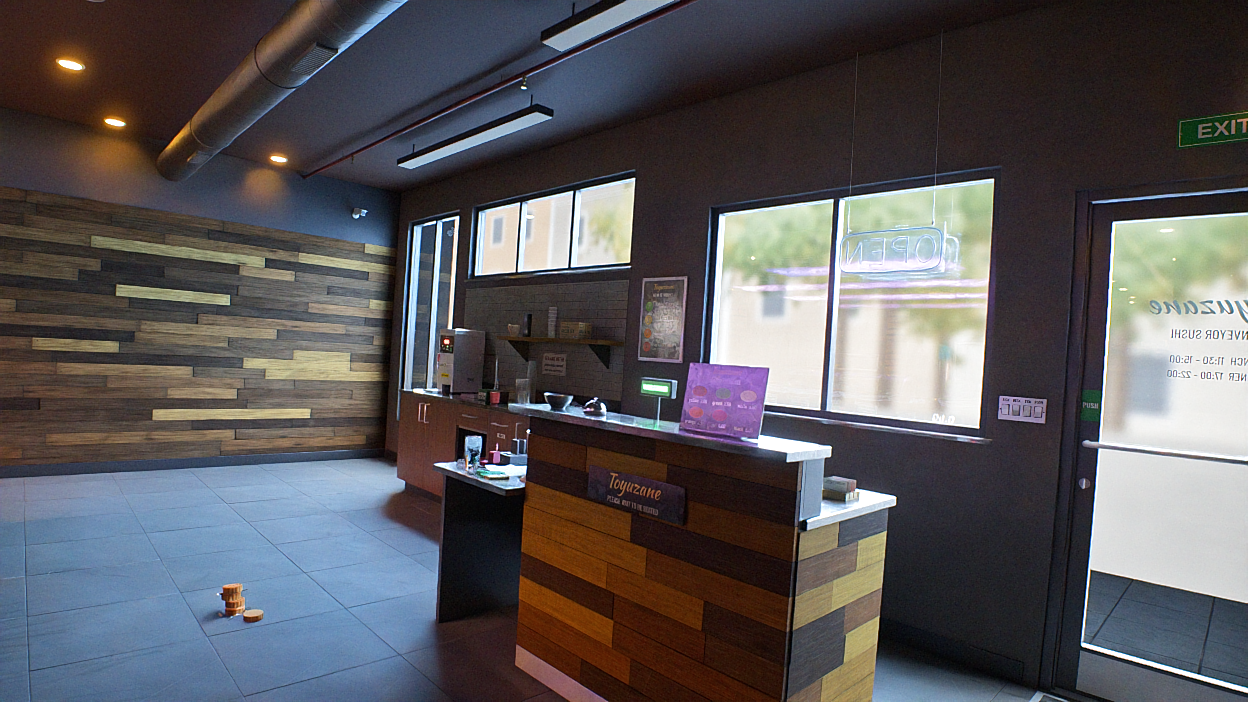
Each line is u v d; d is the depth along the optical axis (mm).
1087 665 2620
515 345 5311
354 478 6080
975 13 2893
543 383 5244
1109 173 2592
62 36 3612
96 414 5435
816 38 3252
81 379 5351
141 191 5579
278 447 6518
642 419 2318
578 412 2430
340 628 2900
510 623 3099
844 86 3464
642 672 2145
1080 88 2672
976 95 2978
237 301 6182
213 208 5990
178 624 2788
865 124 3372
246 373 6272
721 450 1840
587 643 2348
